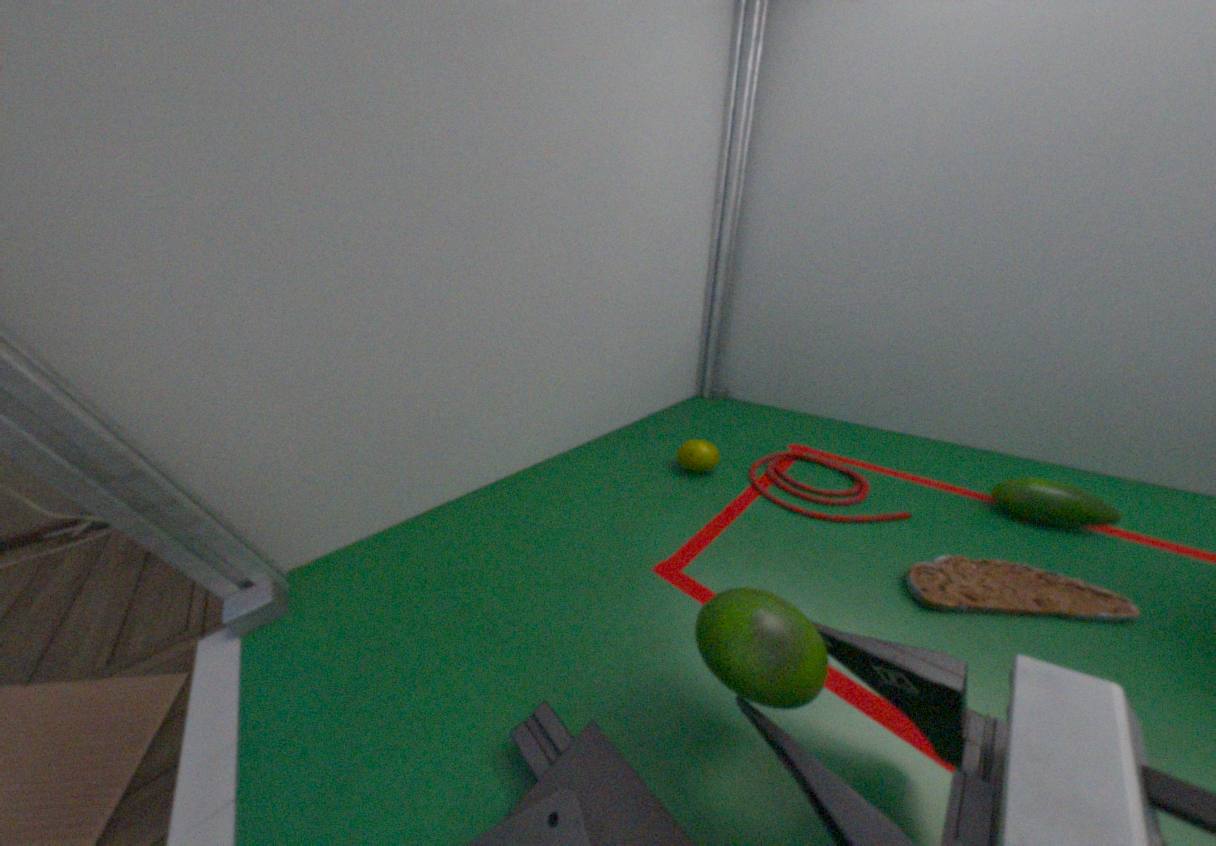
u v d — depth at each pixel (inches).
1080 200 16.36
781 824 7.72
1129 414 18.30
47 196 8.40
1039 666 5.14
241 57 9.52
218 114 9.62
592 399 25.41
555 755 8.44
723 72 21.86
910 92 18.34
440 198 14.01
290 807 8.31
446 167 13.74
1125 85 14.39
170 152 9.33
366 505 16.82
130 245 9.46
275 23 9.69
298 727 9.85
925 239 20.50
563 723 9.68
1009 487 16.64
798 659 6.46
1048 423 20.53
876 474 20.94
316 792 8.54
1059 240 17.28
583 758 8.10
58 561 51.12
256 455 13.13
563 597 13.59
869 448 24.07
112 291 9.55
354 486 16.07
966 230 19.24
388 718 9.97
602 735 8.50
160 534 11.06
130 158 8.96
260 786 8.69
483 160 14.54
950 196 19.06
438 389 17.05
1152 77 13.94
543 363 20.95
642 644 11.70
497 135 14.54
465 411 18.56
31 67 7.71
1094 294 17.31
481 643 11.97
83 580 47.36
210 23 9.00
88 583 46.81
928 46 17.28
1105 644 11.07
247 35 9.45
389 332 14.61
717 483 20.74
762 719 6.59
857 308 24.41
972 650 11.07
